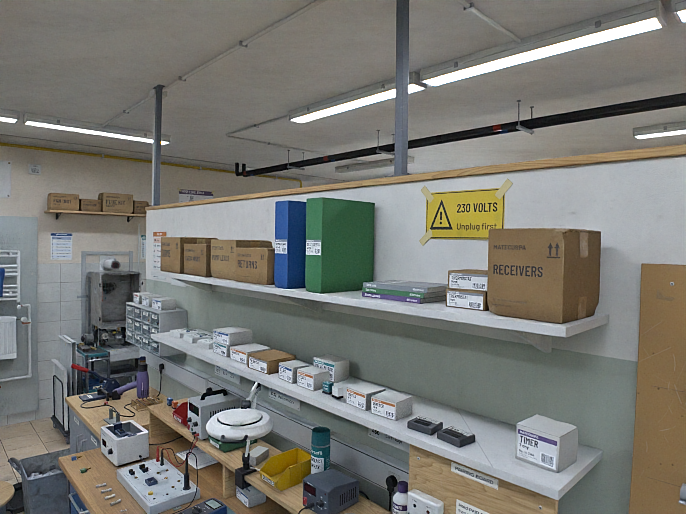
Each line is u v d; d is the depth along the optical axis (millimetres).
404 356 1500
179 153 5310
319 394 1460
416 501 1113
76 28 2140
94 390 4198
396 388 1524
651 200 997
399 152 1522
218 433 1204
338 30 2172
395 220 1529
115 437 2008
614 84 2778
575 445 997
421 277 1453
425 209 1442
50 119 3685
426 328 1438
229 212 2295
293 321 1921
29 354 4521
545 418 1053
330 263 1438
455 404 1361
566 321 923
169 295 2812
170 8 1965
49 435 4267
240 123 3935
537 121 3100
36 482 2668
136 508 1681
